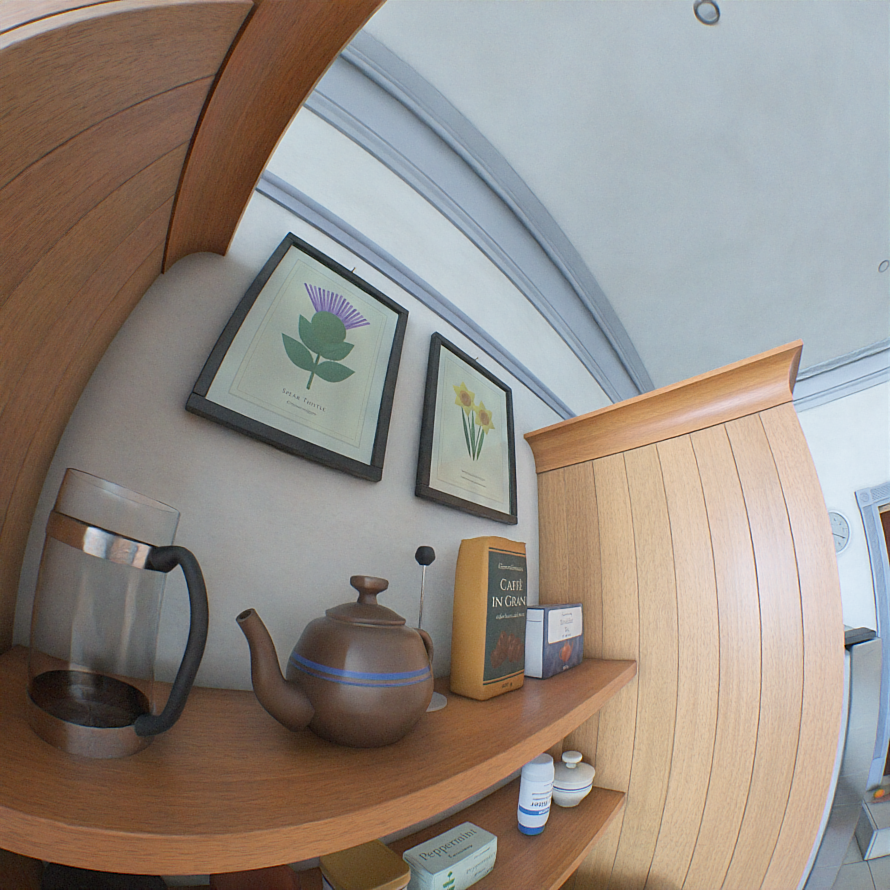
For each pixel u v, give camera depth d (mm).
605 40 441
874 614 795
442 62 571
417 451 557
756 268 1004
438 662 457
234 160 236
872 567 907
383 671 215
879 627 727
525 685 408
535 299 1227
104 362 233
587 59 509
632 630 529
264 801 99
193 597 151
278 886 93
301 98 197
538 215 1035
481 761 189
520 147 814
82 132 55
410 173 808
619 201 932
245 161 245
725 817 214
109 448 227
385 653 227
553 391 1100
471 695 349
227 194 277
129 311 254
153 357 279
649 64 469
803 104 337
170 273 304
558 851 238
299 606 340
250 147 231
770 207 737
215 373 317
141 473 250
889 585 775
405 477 522
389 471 502
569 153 807
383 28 465
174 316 305
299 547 365
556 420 1047
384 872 148
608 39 435
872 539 962
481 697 342
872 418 1130
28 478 135
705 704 367
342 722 186
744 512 459
